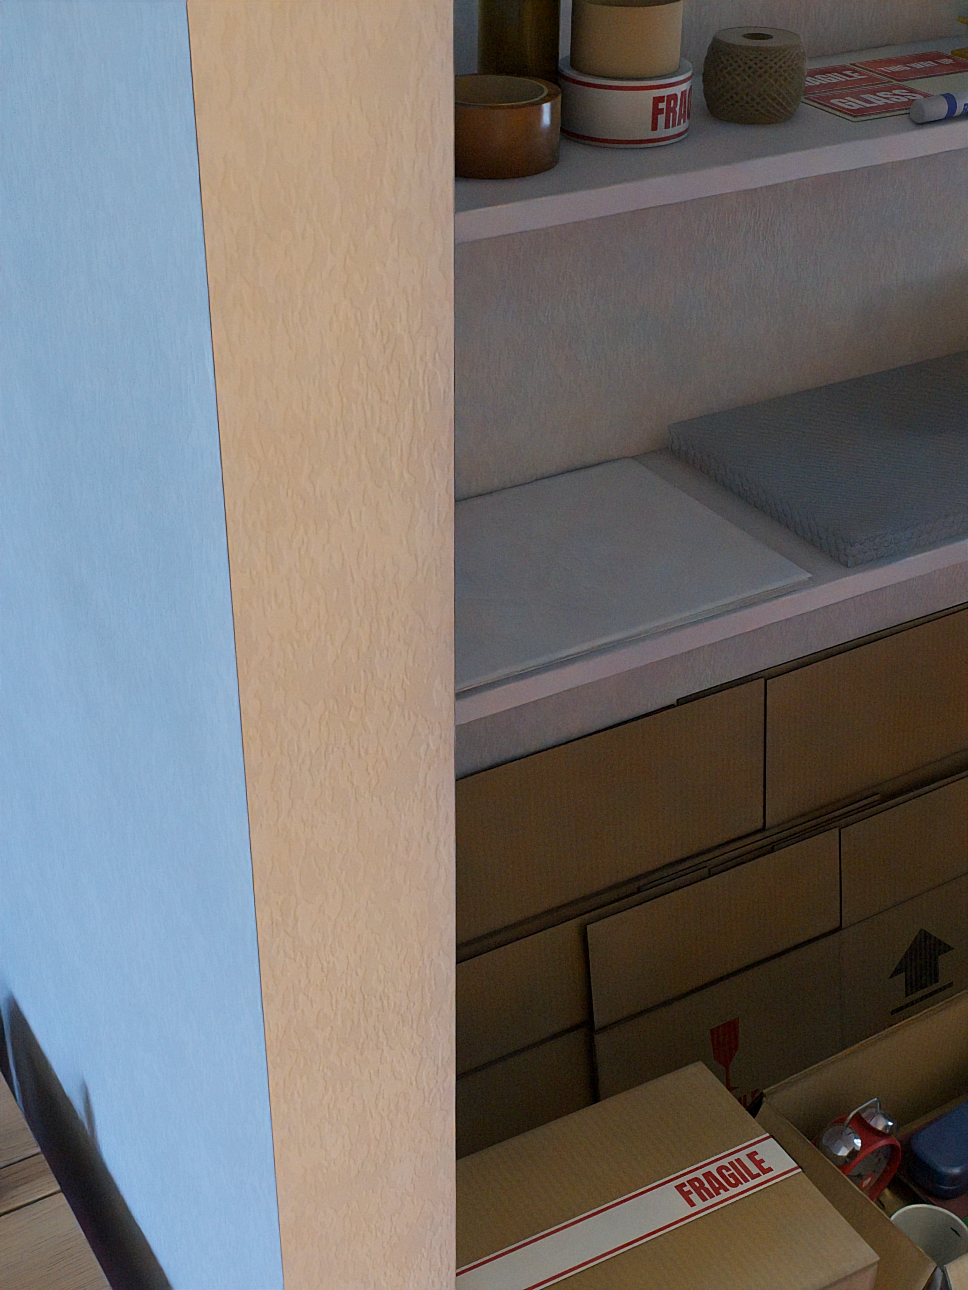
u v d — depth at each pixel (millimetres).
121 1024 1288
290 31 729
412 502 870
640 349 1622
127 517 949
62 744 1216
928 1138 1777
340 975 994
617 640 1390
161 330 826
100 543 1006
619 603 1429
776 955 2023
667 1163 1536
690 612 1418
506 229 1224
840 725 1981
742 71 1362
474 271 1492
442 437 861
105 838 1181
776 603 1448
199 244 757
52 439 1035
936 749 2084
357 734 920
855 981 2083
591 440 1641
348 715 911
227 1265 1203
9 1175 1454
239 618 848
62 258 927
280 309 785
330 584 867
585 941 1871
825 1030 2078
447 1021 1058
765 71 1361
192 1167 1215
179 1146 1232
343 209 778
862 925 2064
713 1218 1486
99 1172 1514
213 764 933
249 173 748
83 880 1271
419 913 1003
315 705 896
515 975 1836
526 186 1248
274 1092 1009
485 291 1506
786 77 1366
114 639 1034
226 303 770
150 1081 1256
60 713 1197
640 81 1302
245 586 842
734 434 1715
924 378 1833
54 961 1440
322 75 745
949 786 2076
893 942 2101
